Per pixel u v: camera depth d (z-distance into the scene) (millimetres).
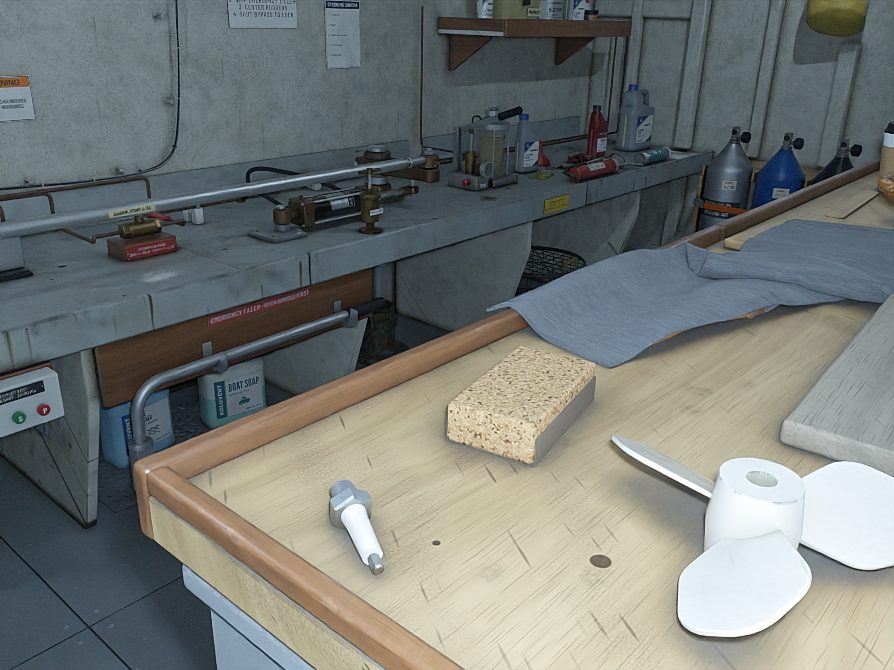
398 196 2610
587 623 358
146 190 2341
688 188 3797
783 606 320
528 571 390
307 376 2520
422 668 312
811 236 949
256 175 2618
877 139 3213
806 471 484
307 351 2484
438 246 2343
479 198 2680
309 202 2189
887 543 390
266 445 496
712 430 529
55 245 2038
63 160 2144
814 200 1215
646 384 592
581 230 3535
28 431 1993
